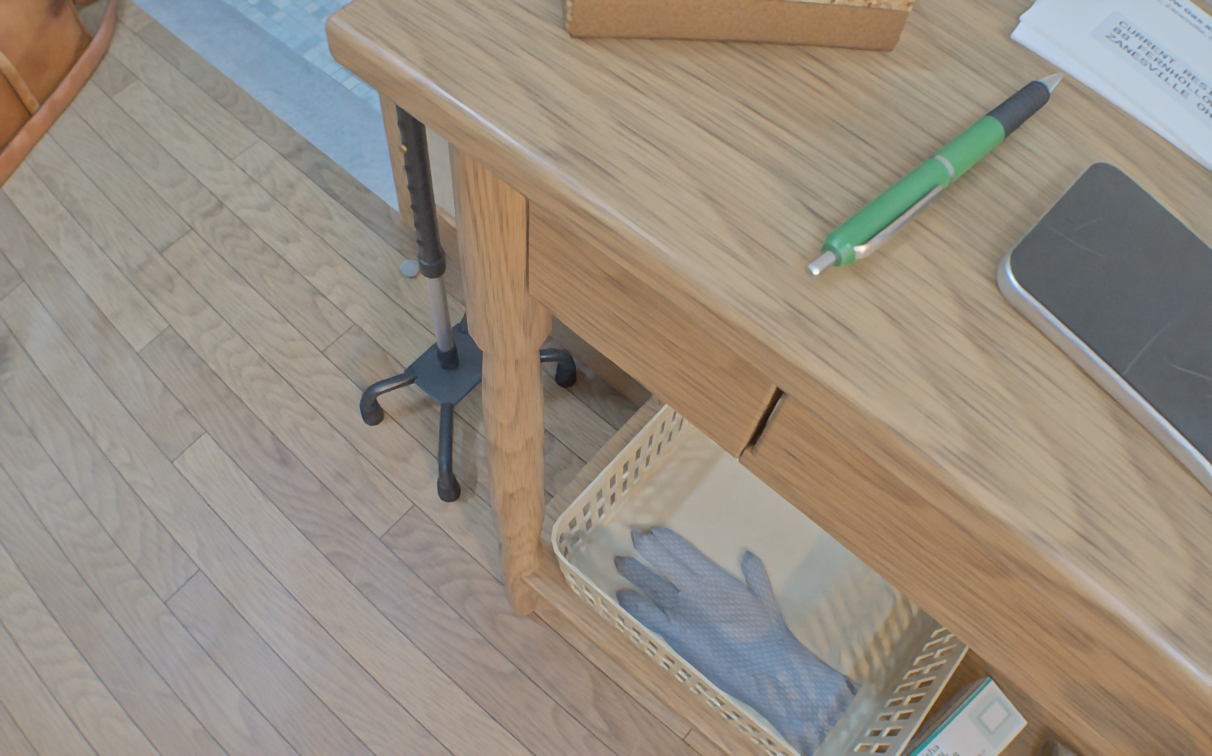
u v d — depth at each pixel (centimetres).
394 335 107.3
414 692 87.8
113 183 115.3
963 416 20.7
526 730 87.1
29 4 109.4
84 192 114.3
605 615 73.3
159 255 110.1
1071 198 23.4
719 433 33.3
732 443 33.1
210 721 84.0
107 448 96.9
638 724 88.3
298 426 100.6
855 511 29.8
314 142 120.9
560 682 89.7
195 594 90.1
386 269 111.7
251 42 129.8
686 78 25.3
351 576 93.0
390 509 96.9
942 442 20.3
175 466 96.8
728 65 25.7
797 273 22.2
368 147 120.6
